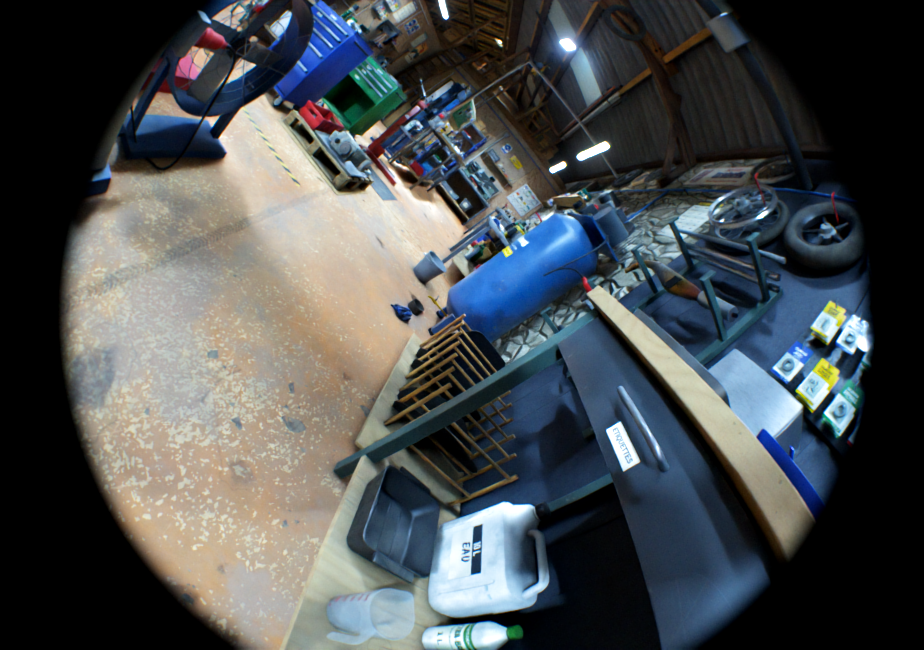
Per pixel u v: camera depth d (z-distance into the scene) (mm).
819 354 539
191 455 500
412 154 5409
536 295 1969
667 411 324
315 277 1374
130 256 545
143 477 353
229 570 393
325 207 1852
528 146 7082
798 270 815
